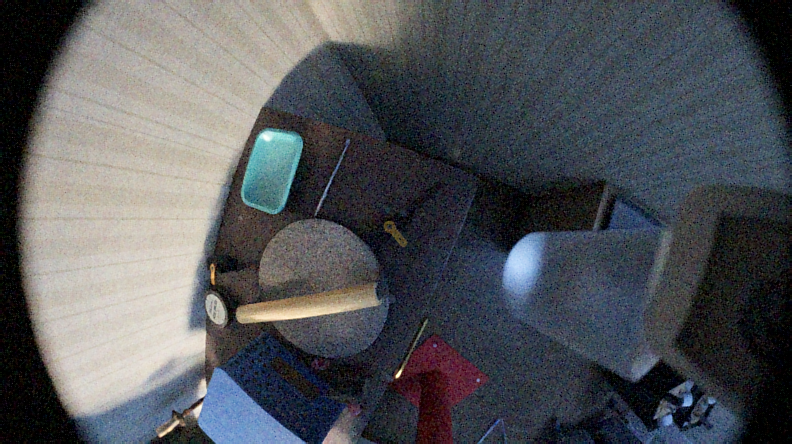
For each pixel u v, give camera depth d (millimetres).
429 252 299
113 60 82
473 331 1080
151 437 178
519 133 517
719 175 192
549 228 739
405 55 391
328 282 303
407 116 712
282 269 309
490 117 508
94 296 121
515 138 552
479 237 1073
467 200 293
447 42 314
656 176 335
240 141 318
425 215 299
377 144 304
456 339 1089
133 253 179
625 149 335
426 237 299
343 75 511
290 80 360
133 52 98
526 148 576
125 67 98
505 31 243
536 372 1044
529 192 953
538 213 878
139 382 182
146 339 206
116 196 141
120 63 91
